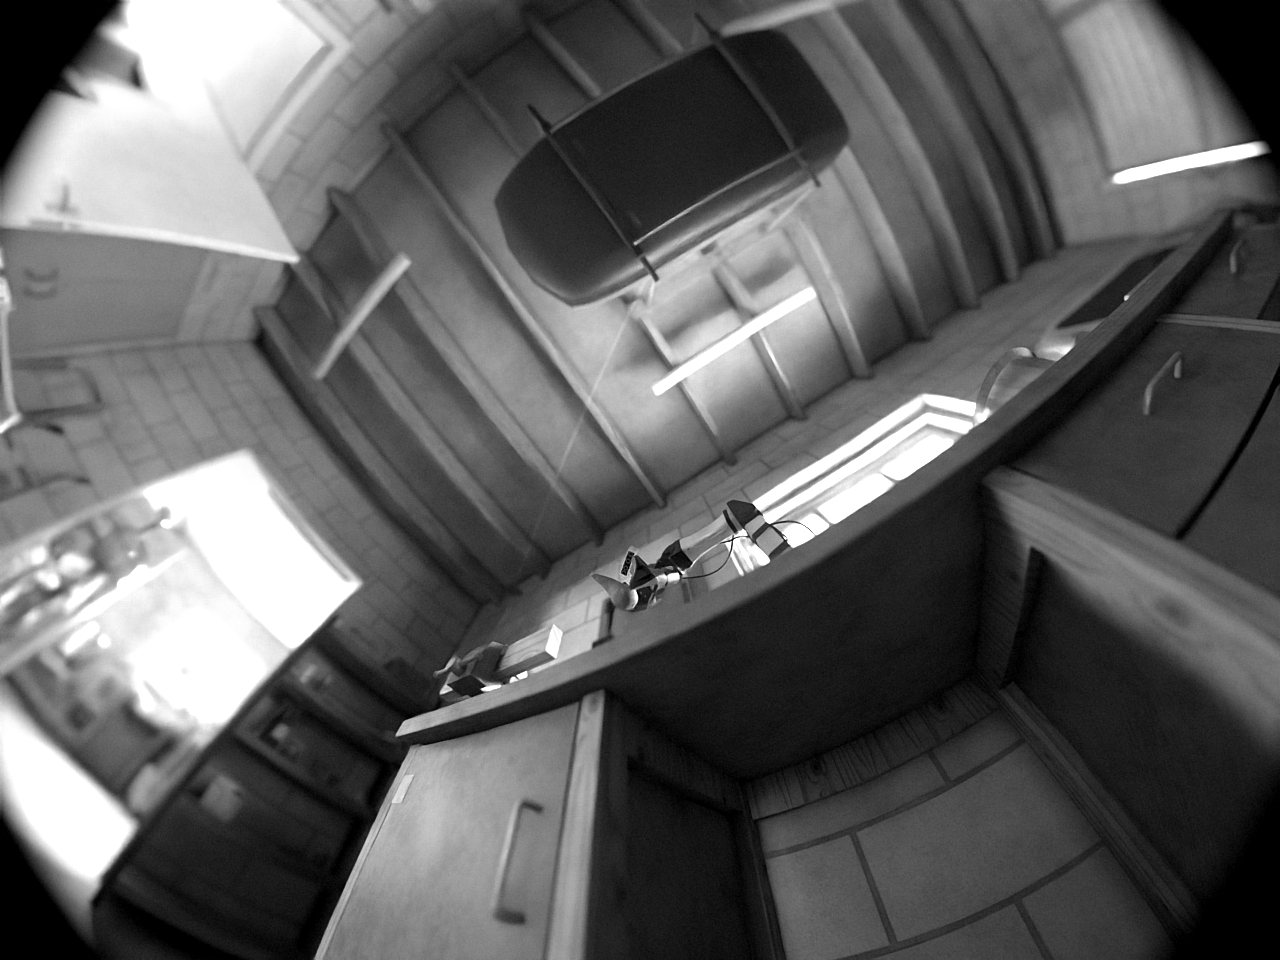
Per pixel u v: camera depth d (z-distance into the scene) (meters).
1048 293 1.177
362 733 1.199
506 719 0.476
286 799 0.858
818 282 1.761
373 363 1.891
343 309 1.790
